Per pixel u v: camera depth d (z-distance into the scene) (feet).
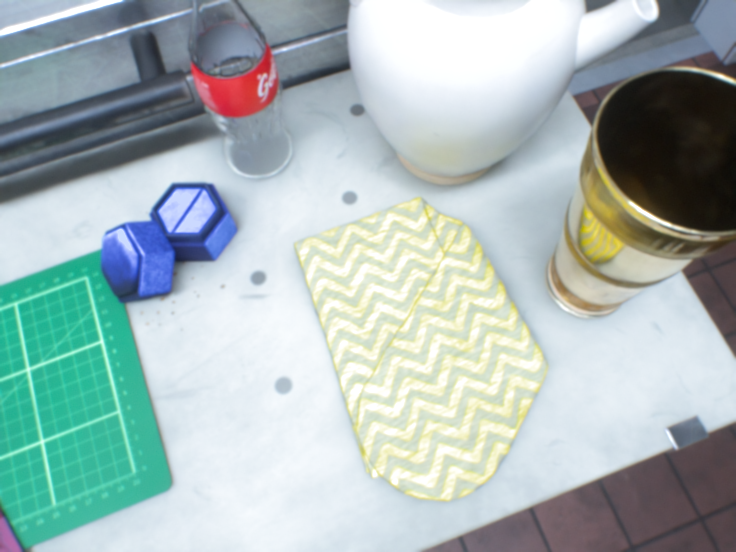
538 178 1.461
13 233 1.436
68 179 1.491
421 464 1.184
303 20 1.443
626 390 1.258
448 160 1.222
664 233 0.847
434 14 1.005
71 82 1.362
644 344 1.295
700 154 1.042
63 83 1.356
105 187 1.480
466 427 1.207
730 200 1.004
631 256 0.963
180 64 1.428
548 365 1.282
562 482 1.191
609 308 1.270
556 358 1.288
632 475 3.977
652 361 1.280
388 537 1.160
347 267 1.348
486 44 0.992
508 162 1.480
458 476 1.185
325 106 1.559
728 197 1.010
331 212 1.438
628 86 0.945
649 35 5.426
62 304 1.352
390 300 1.315
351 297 1.320
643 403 1.247
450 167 1.272
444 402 1.227
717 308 4.411
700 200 1.079
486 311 1.287
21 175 1.499
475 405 1.223
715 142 1.007
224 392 1.276
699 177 1.066
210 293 1.364
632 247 0.930
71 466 1.215
